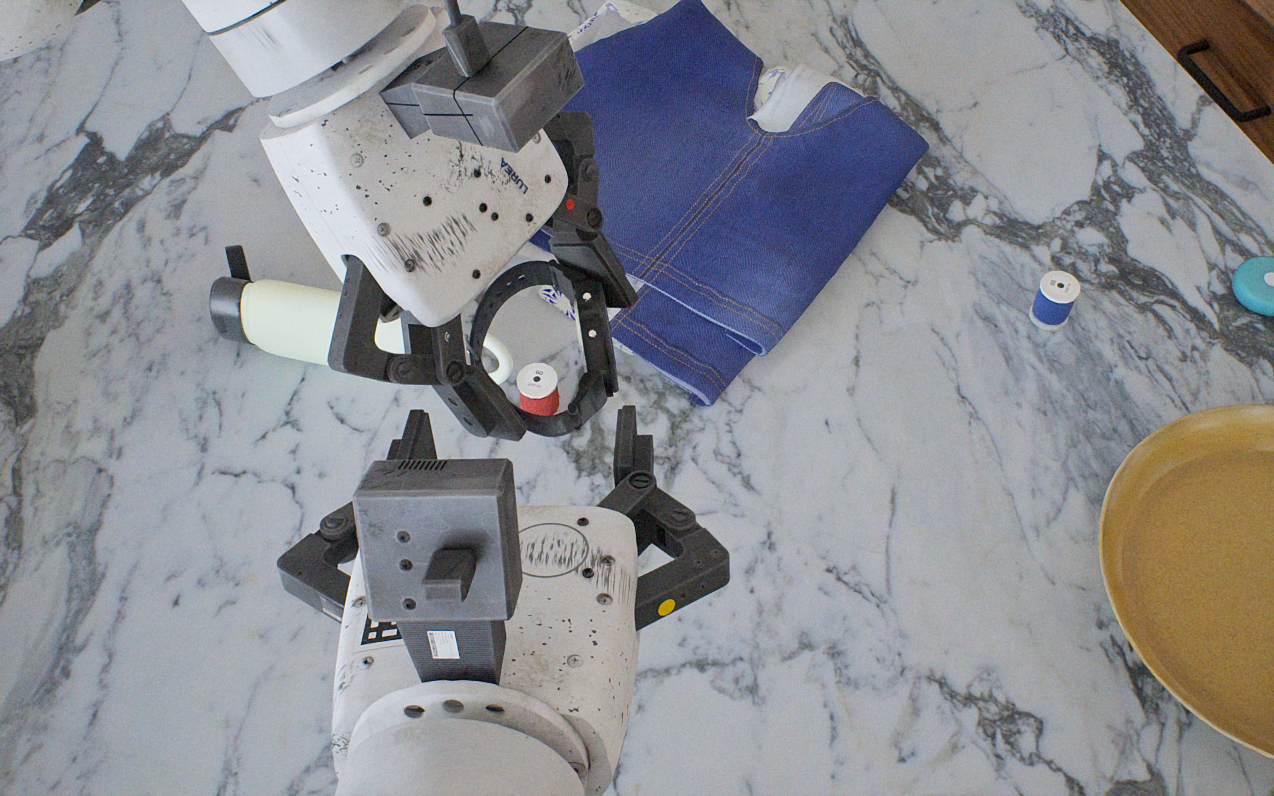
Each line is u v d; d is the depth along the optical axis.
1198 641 0.752
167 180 0.983
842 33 1.077
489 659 0.378
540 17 1.091
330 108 0.466
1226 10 1.177
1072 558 0.791
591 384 0.554
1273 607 0.765
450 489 0.349
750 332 0.863
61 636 0.766
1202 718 0.702
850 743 0.725
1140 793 0.707
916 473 0.828
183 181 0.982
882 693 0.742
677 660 0.754
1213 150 0.994
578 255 0.578
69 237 0.950
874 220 0.935
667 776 0.715
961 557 0.792
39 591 0.783
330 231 0.495
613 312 0.890
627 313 0.882
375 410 0.859
